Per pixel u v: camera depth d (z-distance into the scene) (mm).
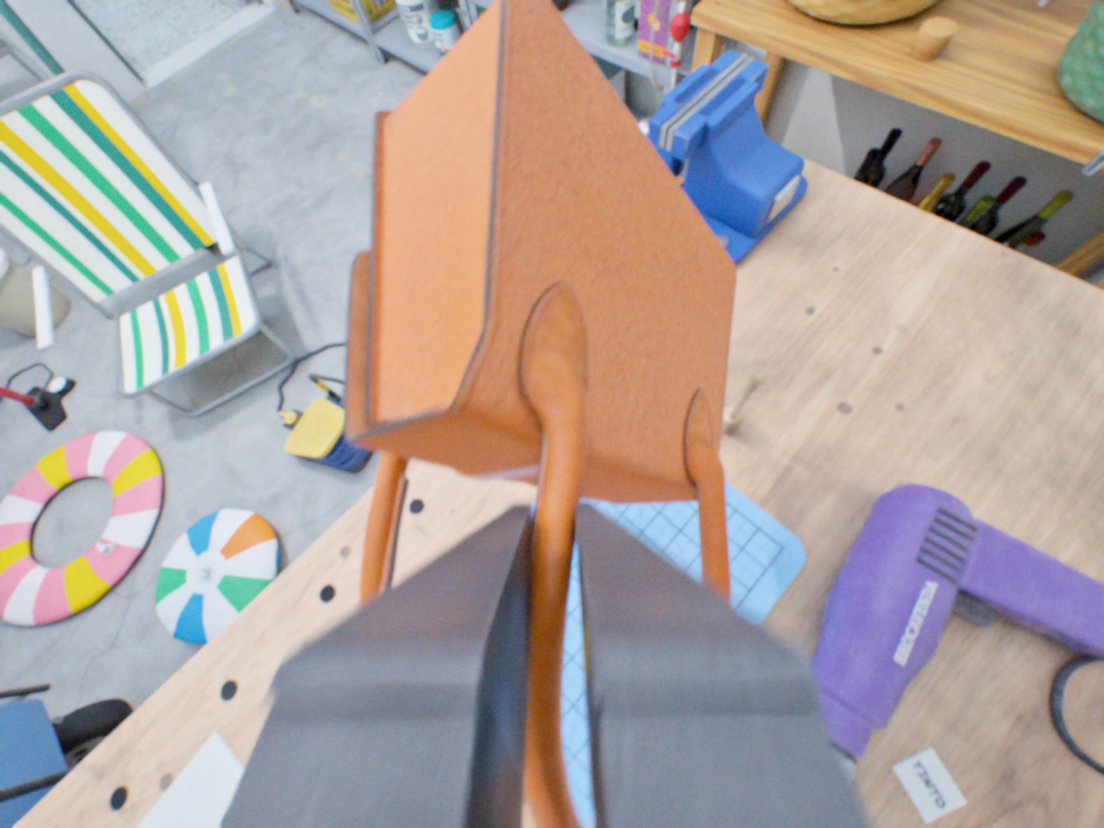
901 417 444
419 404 175
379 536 189
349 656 55
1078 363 442
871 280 508
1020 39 788
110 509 1511
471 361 132
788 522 420
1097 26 647
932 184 1250
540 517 135
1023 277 485
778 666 52
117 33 2871
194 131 2323
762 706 50
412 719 51
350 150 2092
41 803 411
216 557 1302
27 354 1850
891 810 334
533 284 154
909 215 535
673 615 62
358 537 470
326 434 1343
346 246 1850
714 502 224
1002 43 790
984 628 369
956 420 436
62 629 1369
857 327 488
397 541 192
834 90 1257
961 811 328
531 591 127
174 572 1308
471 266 158
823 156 1404
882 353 472
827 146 1375
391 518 193
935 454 426
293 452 1403
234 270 1586
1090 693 344
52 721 1009
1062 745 335
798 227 549
